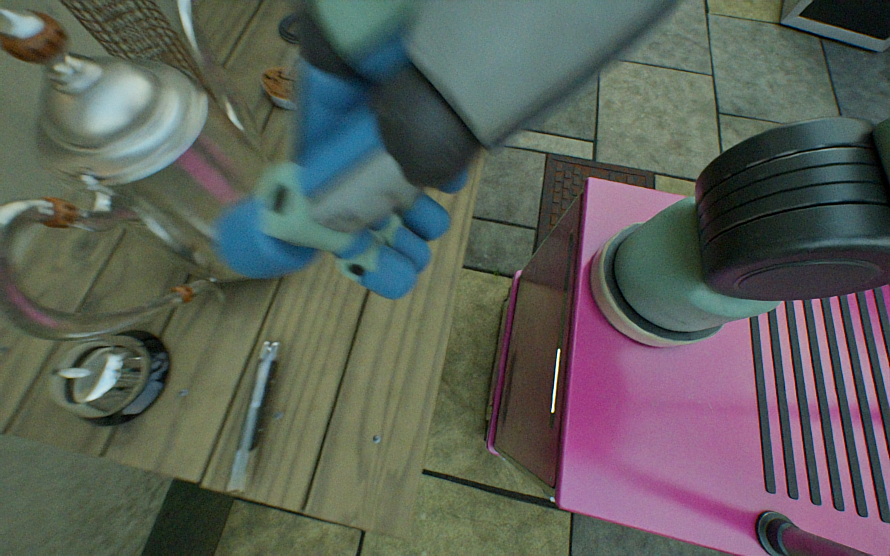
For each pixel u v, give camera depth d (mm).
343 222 58
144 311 214
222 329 306
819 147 260
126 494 576
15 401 283
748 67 1527
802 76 1511
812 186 253
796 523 394
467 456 973
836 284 273
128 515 589
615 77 1494
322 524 911
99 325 184
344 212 55
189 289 251
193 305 313
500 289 1147
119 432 276
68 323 168
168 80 196
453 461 968
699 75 1506
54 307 311
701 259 353
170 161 184
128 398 266
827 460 416
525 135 1377
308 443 275
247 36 437
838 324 477
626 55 1543
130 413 274
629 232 476
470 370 1055
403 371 295
